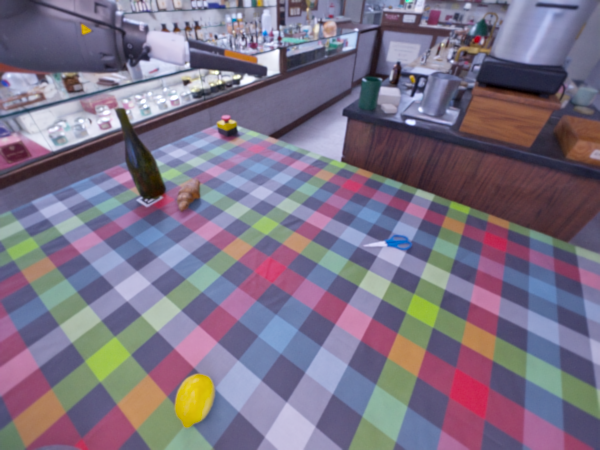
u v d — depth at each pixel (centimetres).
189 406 39.6
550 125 97.5
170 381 46.8
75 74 133.4
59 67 33.8
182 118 179.0
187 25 282.8
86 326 53.8
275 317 56.6
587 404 45.2
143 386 46.0
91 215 79.7
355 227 78.7
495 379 48.2
